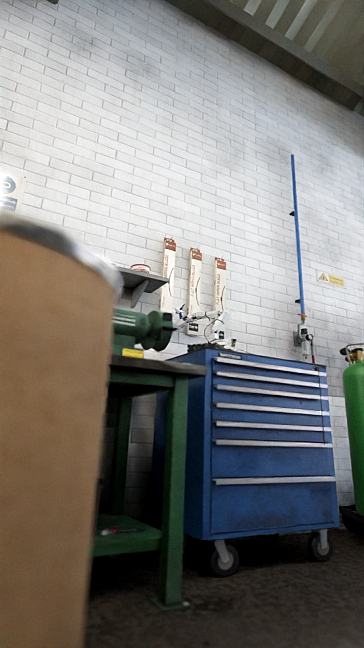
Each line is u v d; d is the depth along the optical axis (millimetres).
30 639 493
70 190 2095
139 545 1237
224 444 1531
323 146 3401
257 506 1556
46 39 2290
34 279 586
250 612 1160
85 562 631
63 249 630
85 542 628
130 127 2415
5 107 2044
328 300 2871
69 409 601
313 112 3474
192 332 2191
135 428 1911
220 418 1585
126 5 2695
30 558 508
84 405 637
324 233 3068
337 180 3361
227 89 2977
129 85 2506
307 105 3458
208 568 1551
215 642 980
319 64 3311
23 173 1992
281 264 2734
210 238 2483
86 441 638
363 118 3887
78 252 655
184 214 2433
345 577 1493
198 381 1646
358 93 3561
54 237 622
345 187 3391
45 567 526
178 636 1005
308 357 2612
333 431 2537
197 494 1495
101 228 2123
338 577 1491
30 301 575
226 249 2523
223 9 2897
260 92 3172
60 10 2400
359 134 3761
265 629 1056
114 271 754
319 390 1893
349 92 3698
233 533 1479
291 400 1791
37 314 578
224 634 1022
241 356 1727
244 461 1584
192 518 1492
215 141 2753
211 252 2455
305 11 3134
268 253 2701
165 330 1485
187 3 2939
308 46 3327
